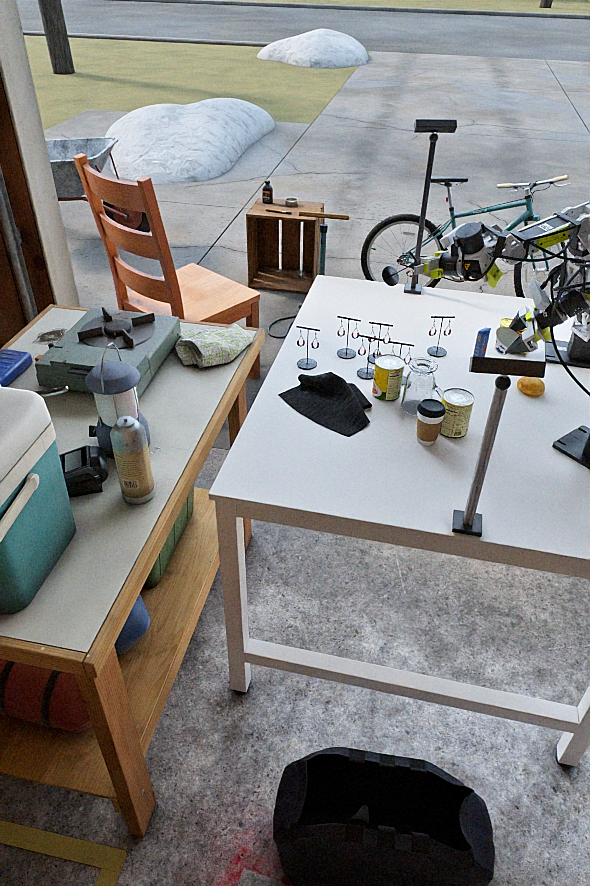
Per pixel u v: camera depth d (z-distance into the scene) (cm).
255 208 391.9
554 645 209.5
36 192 217.4
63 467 135.0
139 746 150.2
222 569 159.8
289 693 194.8
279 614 217.2
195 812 168.2
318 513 139.2
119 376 136.0
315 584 227.4
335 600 222.1
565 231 159.2
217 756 179.6
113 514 132.9
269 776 175.6
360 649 207.1
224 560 157.5
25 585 112.3
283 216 381.8
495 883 156.8
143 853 160.6
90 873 157.0
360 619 216.1
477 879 137.7
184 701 192.2
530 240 157.3
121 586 118.5
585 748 170.9
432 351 192.6
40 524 114.1
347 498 142.8
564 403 173.1
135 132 620.6
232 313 297.8
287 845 140.7
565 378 182.9
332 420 164.9
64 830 164.3
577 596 225.2
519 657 205.8
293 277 422.9
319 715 189.5
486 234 159.5
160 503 135.7
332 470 150.1
